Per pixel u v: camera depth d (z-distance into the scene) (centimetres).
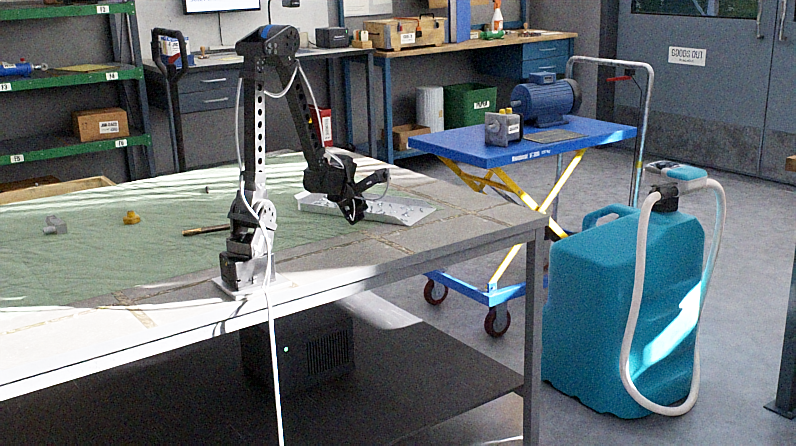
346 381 251.7
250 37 181.0
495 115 314.1
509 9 651.7
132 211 232.1
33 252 211.4
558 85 351.4
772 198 499.2
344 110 580.5
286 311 185.8
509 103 675.8
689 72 568.2
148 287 186.8
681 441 256.4
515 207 237.7
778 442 254.5
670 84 583.1
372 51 514.8
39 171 474.3
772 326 331.9
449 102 598.4
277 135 558.4
